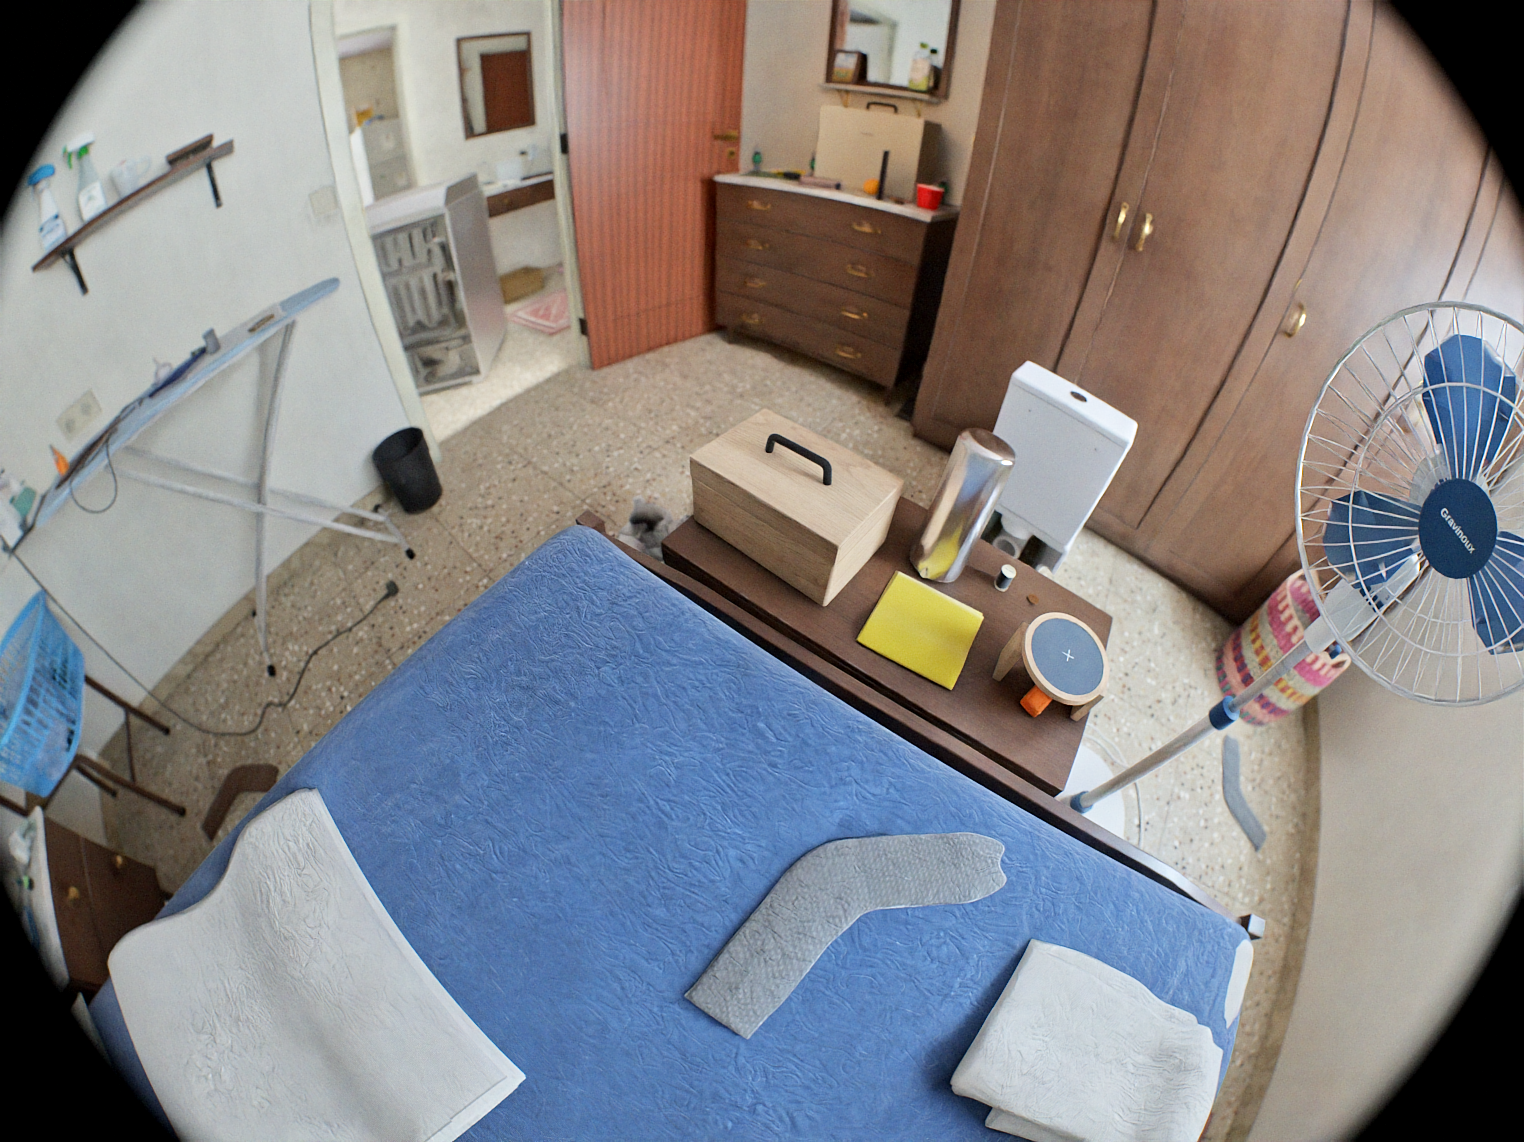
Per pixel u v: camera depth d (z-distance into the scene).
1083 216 1.003
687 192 1.817
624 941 0.424
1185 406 1.115
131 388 0.566
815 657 0.690
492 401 2.002
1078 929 0.420
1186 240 0.847
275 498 1.157
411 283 1.631
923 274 1.604
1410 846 0.373
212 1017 0.167
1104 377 1.253
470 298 1.831
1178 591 1.469
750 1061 0.340
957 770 0.611
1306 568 0.352
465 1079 0.253
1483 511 0.116
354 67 2.153
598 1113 0.279
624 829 0.512
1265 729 1.074
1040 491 1.065
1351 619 0.333
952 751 0.594
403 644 1.193
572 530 0.811
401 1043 0.256
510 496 1.602
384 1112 0.188
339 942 0.313
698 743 0.591
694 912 0.454
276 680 1.039
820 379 2.176
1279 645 0.954
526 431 1.850
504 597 0.709
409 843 0.453
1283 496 0.996
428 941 0.378
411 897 0.409
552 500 1.596
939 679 0.740
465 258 1.723
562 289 2.920
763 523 0.811
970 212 1.199
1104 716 1.156
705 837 0.514
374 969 0.310
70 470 0.367
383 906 0.390
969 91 1.290
